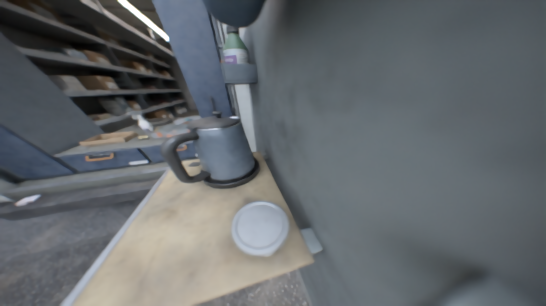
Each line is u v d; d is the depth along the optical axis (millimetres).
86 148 957
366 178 101
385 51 72
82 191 910
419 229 75
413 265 82
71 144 989
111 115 1528
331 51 107
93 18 1251
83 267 811
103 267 191
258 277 176
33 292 715
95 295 164
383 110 79
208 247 211
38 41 1184
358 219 118
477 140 50
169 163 234
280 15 174
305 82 152
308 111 159
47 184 880
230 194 316
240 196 309
